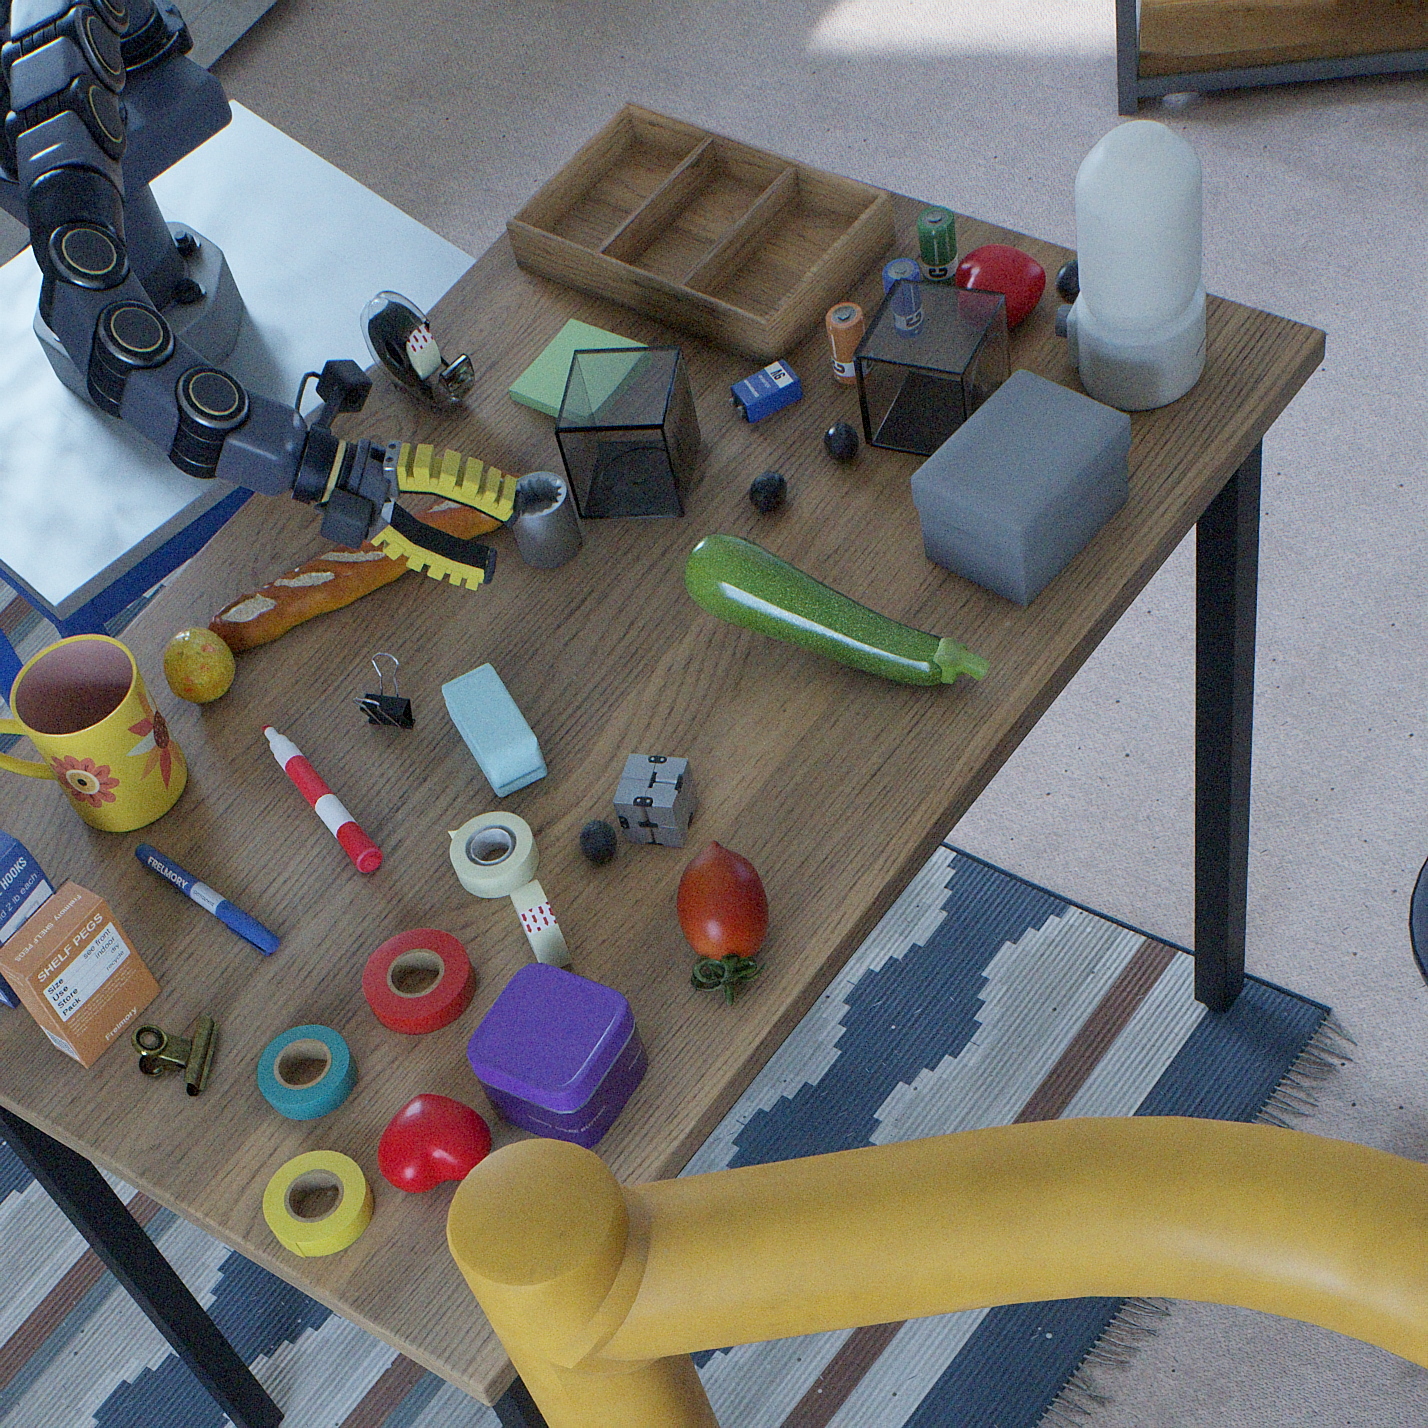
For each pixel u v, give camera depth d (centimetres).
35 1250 241.7
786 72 302.3
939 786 151.4
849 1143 229.4
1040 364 166.2
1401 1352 101.4
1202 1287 103.4
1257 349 163.0
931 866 242.3
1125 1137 103.3
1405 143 276.2
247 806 161.6
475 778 158.9
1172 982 230.7
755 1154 230.8
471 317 179.3
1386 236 270.2
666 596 163.0
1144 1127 103.7
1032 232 281.1
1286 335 163.1
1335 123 279.8
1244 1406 210.4
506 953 151.9
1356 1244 99.4
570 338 174.6
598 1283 103.9
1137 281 153.5
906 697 155.2
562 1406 113.0
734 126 299.5
